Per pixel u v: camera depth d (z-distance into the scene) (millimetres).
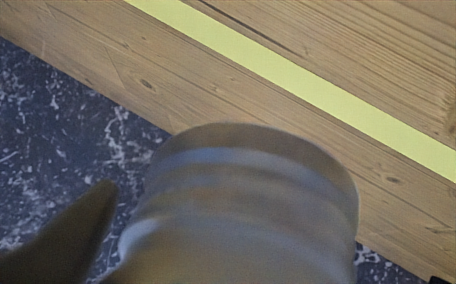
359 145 242
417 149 211
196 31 226
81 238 54
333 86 201
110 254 433
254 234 69
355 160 264
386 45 157
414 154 217
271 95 246
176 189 76
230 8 190
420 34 143
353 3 147
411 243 351
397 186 265
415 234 326
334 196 79
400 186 262
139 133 464
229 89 271
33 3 326
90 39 329
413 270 426
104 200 67
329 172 79
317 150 80
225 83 266
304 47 186
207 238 68
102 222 61
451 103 167
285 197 73
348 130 233
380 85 181
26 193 444
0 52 480
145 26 255
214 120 342
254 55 215
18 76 474
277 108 257
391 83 176
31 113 465
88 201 64
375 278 436
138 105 430
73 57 401
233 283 61
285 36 187
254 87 249
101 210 63
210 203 71
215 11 199
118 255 433
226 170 75
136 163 456
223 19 201
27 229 436
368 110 203
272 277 65
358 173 280
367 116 209
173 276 60
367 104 199
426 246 338
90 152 457
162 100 370
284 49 196
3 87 471
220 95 288
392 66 166
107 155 457
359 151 249
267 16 181
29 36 419
